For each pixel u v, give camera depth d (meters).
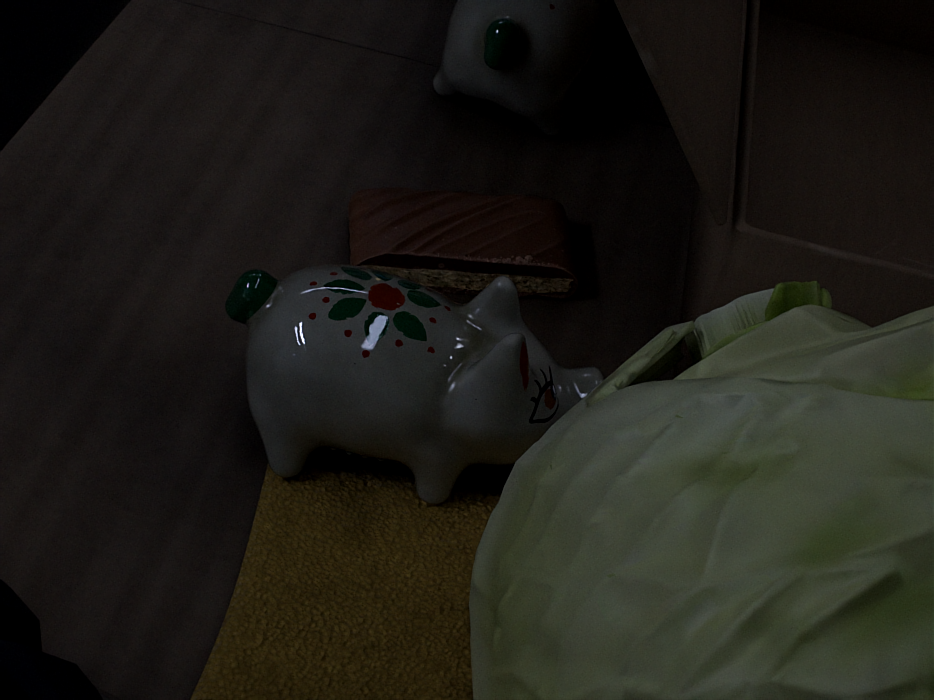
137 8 0.565
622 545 0.296
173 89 0.538
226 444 0.439
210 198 0.504
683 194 0.543
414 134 0.541
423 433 0.414
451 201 0.500
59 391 0.442
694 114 0.422
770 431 0.293
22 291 0.465
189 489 0.427
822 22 0.618
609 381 0.329
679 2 0.433
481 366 0.405
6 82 0.059
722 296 0.446
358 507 0.430
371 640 0.403
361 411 0.409
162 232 0.491
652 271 0.514
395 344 0.408
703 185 0.422
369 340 0.407
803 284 0.340
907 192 0.559
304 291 0.414
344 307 0.410
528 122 0.555
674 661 0.281
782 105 0.582
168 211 0.497
